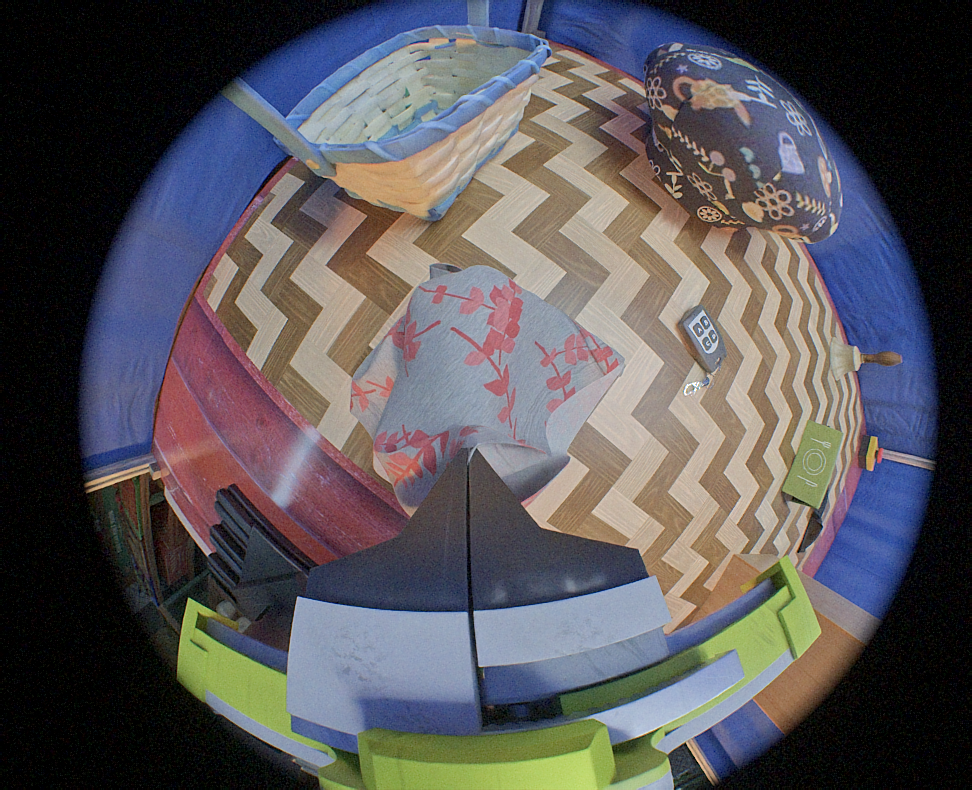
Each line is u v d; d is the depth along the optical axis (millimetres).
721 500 244
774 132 58
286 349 192
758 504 254
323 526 211
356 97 100
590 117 194
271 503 204
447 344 137
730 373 232
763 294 231
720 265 222
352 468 209
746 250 224
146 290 95
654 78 90
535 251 205
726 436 237
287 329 190
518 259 205
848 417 281
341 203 183
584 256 209
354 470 210
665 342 222
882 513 197
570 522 227
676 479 234
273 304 186
